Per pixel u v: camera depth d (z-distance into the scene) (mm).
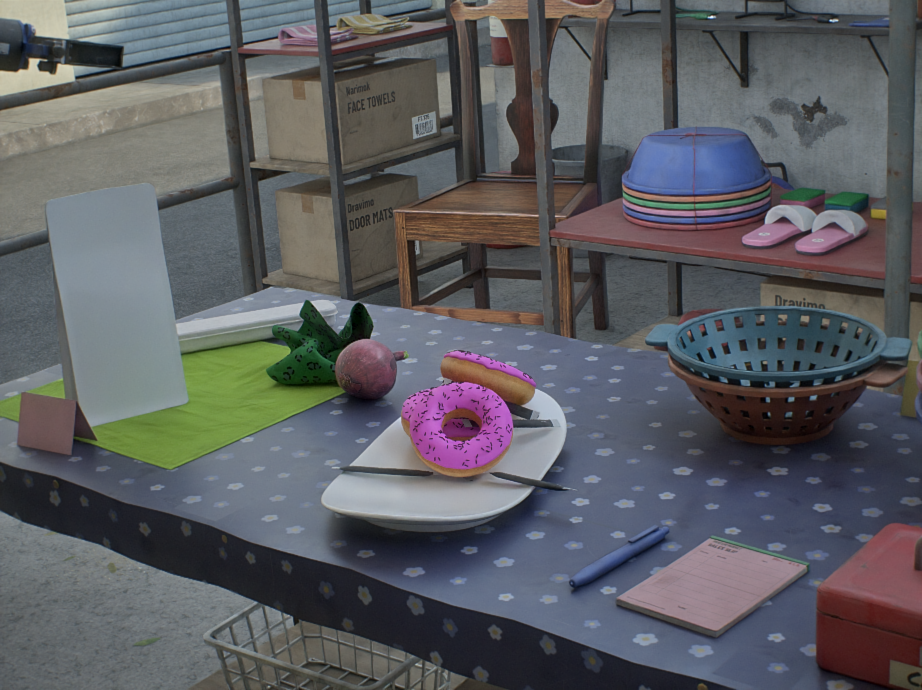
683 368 1620
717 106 5084
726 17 4809
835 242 3213
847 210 3482
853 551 1371
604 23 4252
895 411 1683
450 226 4125
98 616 2994
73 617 2996
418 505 1489
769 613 1275
